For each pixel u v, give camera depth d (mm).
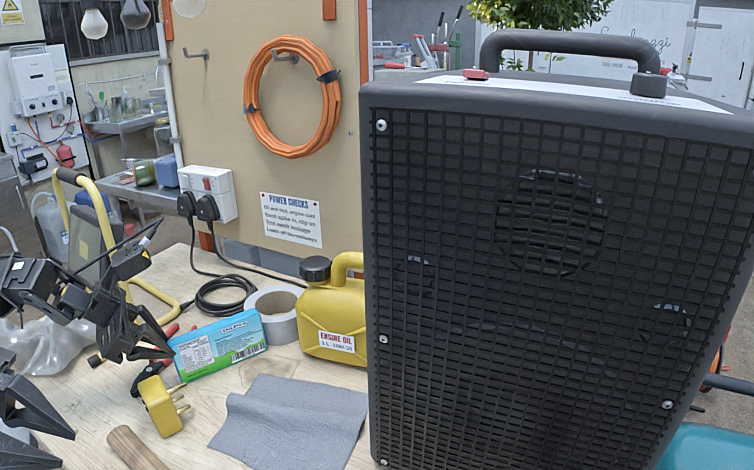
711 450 669
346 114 699
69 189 3139
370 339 385
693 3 3360
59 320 466
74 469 452
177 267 938
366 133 302
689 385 260
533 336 306
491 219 287
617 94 262
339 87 684
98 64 3121
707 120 204
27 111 2543
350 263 594
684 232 227
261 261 1023
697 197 214
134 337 505
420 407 382
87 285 679
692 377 265
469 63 6192
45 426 324
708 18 3336
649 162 226
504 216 276
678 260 232
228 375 625
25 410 330
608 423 303
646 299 251
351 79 668
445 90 266
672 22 3525
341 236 810
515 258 283
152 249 2957
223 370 635
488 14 1903
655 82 251
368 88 288
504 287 294
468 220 294
